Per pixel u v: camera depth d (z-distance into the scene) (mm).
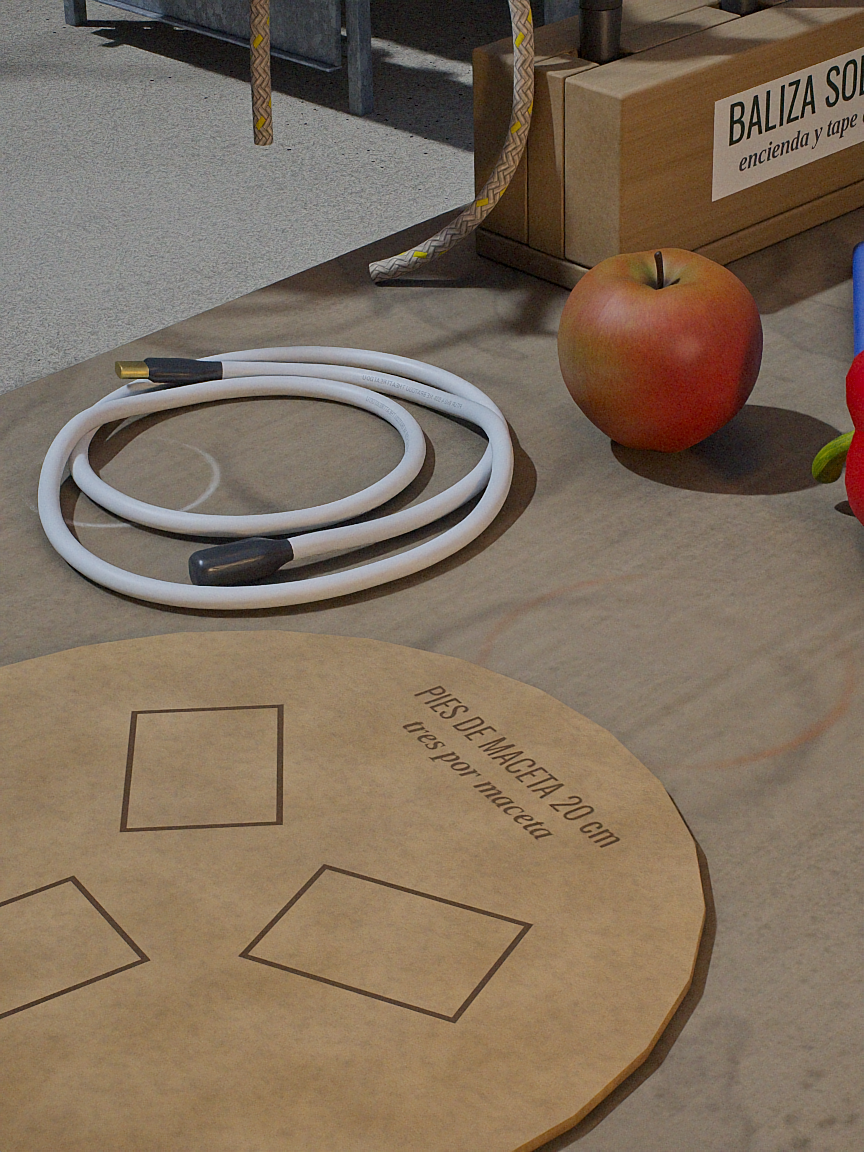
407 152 3573
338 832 707
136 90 3817
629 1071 623
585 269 1018
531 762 734
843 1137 607
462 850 698
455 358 977
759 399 942
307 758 738
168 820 714
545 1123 605
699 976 659
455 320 1007
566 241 1019
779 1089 622
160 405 938
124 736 750
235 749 743
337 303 1023
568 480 891
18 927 674
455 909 676
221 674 778
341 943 665
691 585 828
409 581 834
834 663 786
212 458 911
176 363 948
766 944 669
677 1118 614
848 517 864
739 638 799
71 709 763
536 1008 641
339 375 955
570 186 1006
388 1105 612
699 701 769
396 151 3578
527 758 735
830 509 869
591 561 843
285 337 997
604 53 1009
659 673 783
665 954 658
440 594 827
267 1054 628
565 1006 641
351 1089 617
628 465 900
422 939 666
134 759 740
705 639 799
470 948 662
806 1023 642
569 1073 620
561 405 941
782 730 755
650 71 991
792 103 1038
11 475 904
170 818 714
